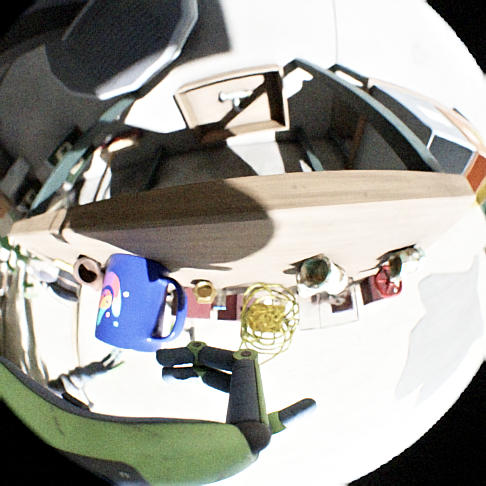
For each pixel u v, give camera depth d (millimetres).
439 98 381
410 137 160
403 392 171
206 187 134
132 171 1048
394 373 244
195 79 662
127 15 232
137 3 203
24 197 933
